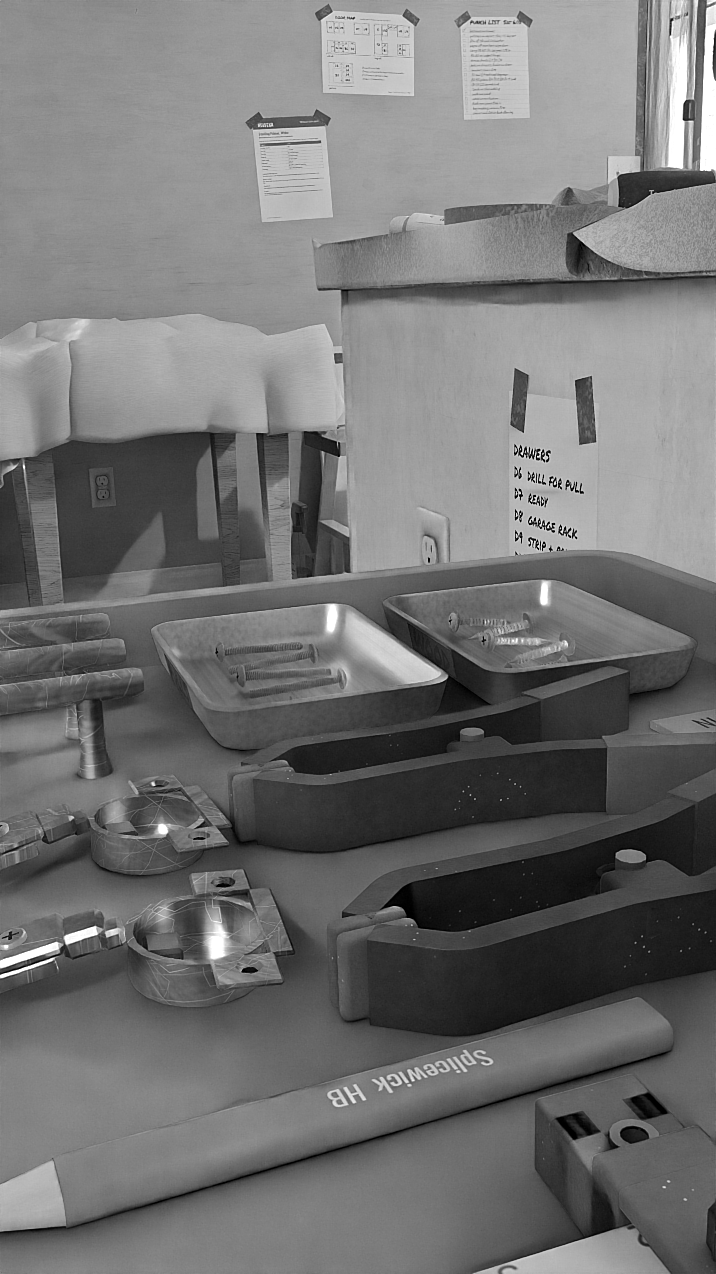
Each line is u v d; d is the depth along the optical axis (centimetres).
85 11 330.1
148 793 39.5
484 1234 22.4
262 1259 22.0
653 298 76.5
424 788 38.5
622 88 384.0
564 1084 26.5
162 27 337.2
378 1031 28.6
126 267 349.1
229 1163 23.7
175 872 36.9
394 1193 23.5
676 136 715.8
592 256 78.0
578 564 64.4
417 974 28.1
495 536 102.7
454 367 106.7
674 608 58.7
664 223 69.5
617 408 82.0
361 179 364.6
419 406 115.4
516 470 97.3
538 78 374.6
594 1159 21.5
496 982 28.2
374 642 54.3
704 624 56.5
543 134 379.3
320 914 34.1
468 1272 21.5
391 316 119.6
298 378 287.4
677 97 710.2
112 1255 22.2
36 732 49.3
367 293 125.3
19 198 335.8
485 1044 26.7
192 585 376.1
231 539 360.8
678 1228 19.8
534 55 372.5
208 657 56.3
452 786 38.8
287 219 360.2
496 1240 22.2
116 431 276.2
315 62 352.4
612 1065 26.8
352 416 134.3
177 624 56.3
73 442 355.9
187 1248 22.3
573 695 45.0
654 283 76.2
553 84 376.6
